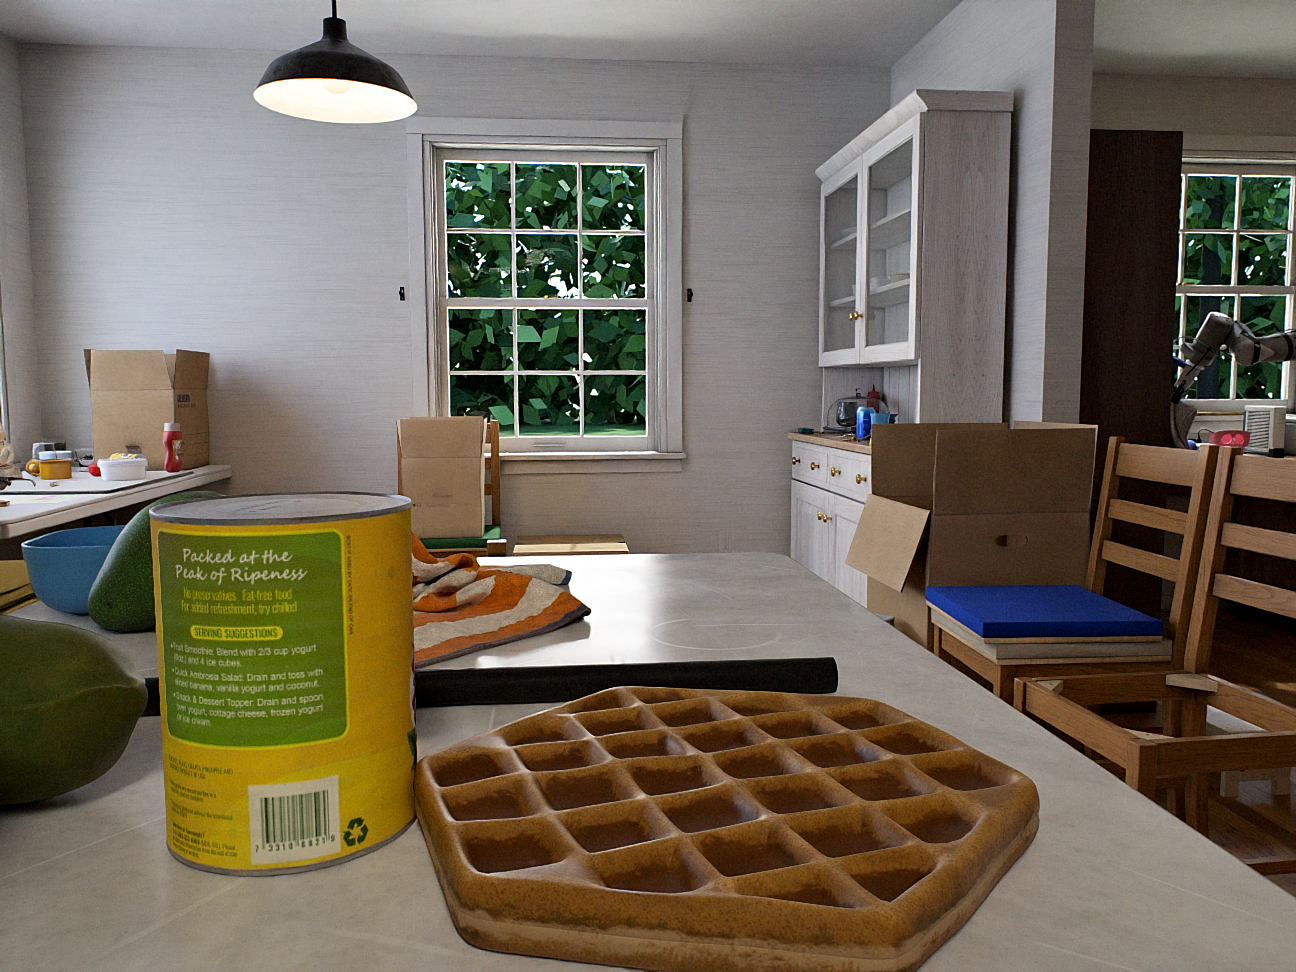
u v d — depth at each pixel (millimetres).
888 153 3492
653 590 691
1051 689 2088
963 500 2724
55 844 306
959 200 3224
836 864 252
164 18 3795
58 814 328
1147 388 3168
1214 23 3887
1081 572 2793
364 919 262
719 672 446
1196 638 2196
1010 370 3317
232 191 4187
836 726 355
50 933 256
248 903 270
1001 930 256
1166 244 3129
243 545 276
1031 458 2730
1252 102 4580
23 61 4061
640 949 235
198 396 4082
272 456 4305
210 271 4208
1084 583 2797
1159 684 2194
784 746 333
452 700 435
